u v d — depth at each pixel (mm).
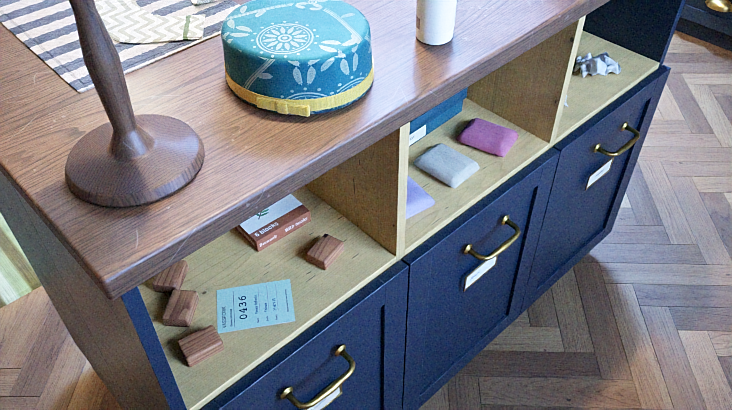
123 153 635
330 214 1052
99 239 592
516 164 1138
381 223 971
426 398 1361
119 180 623
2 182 909
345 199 1018
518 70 1148
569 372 1513
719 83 2342
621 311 1635
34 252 1091
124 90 602
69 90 759
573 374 1509
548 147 1183
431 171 1105
